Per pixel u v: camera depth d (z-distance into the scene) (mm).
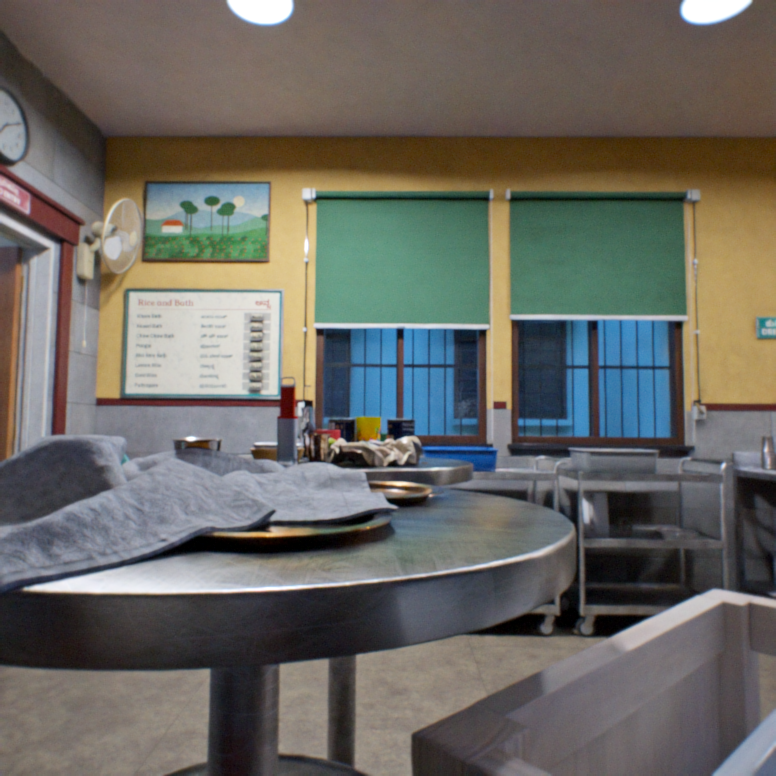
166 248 3908
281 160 3954
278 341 3853
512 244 3868
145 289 3885
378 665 2775
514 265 3857
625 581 3724
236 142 3968
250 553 439
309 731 2167
